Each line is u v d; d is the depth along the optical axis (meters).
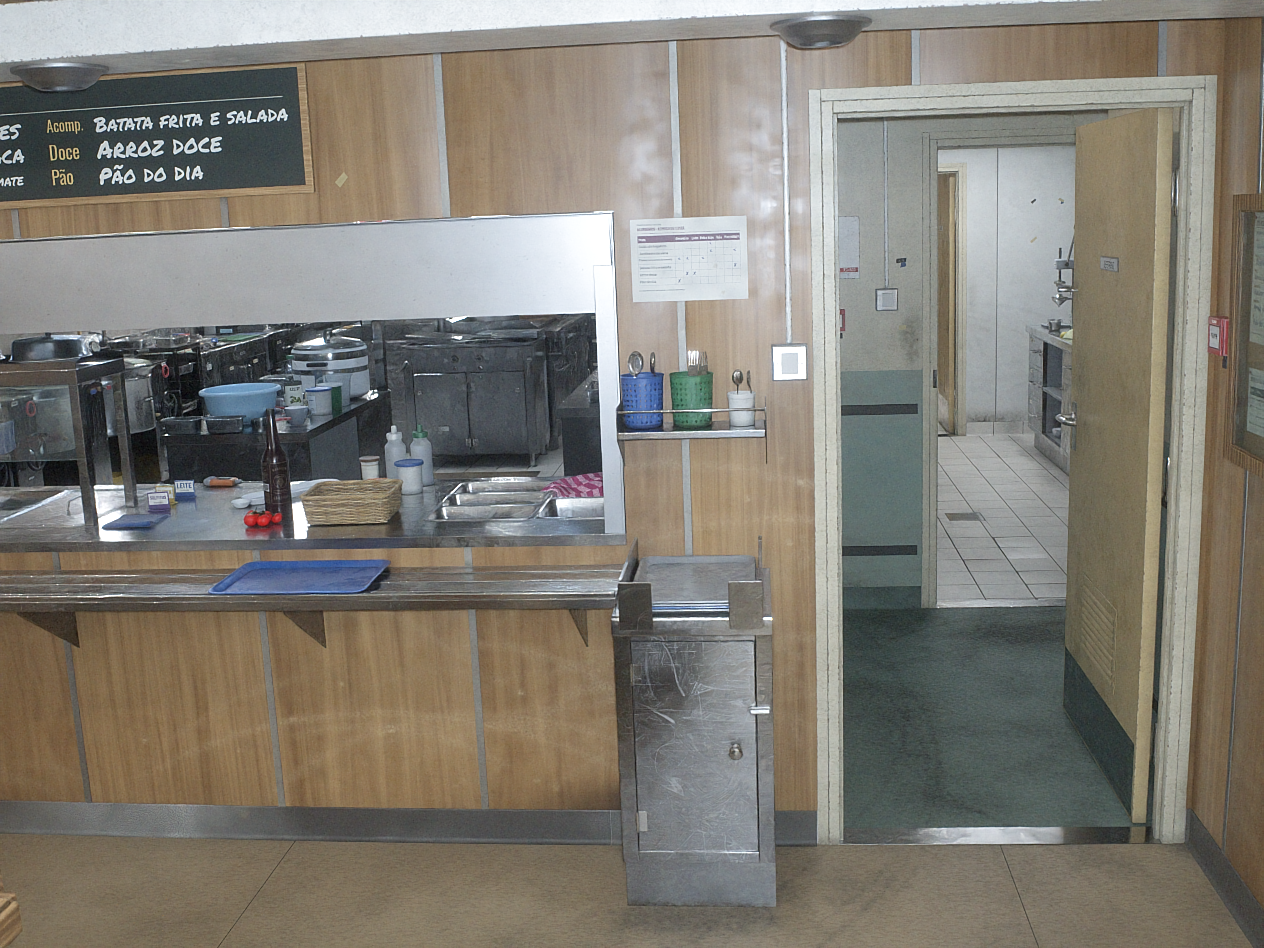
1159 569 3.755
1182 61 3.122
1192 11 2.520
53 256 3.496
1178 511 3.329
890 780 3.981
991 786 3.907
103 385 7.750
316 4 2.490
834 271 3.290
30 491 4.372
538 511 3.770
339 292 3.470
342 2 2.485
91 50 2.547
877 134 5.316
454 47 2.708
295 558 3.580
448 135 3.322
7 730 3.769
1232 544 3.149
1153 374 3.372
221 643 3.650
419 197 3.359
